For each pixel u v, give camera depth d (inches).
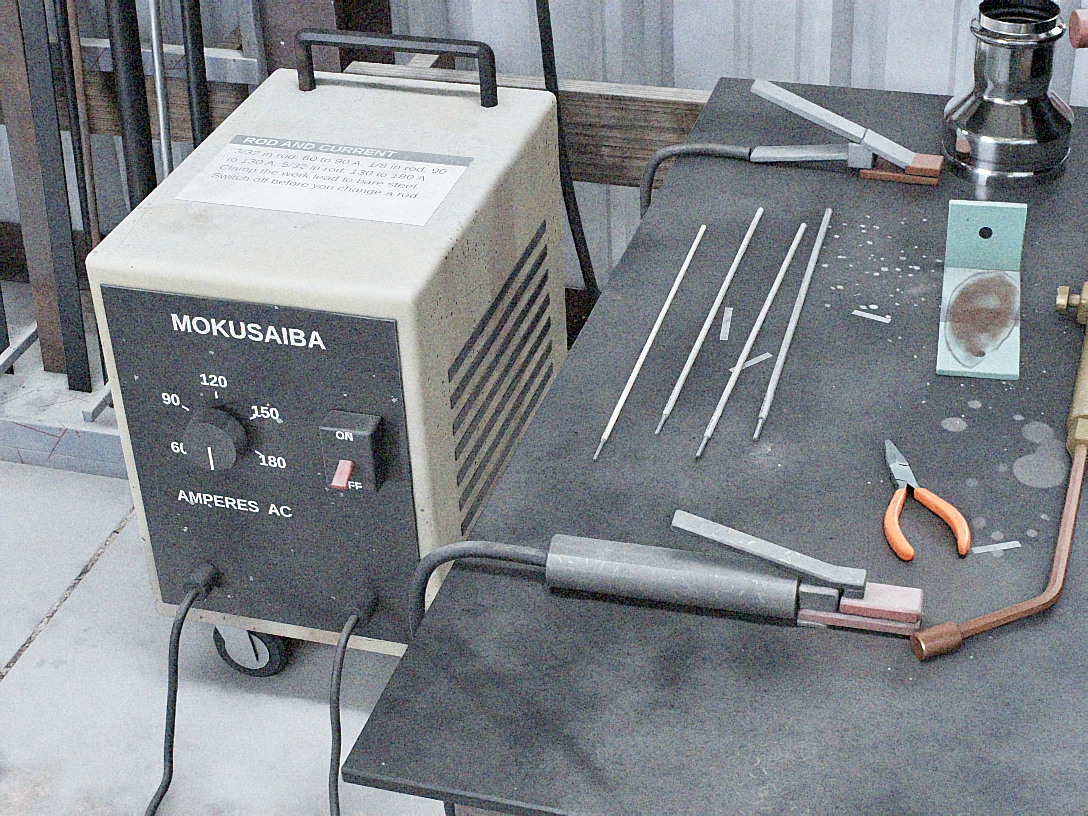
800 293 59.75
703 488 51.68
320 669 94.92
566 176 96.64
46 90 107.09
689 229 64.04
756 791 42.11
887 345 57.36
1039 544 49.00
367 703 92.68
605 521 50.63
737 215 64.72
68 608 99.84
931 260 61.56
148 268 79.62
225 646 93.80
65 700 93.83
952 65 103.86
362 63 106.88
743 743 43.39
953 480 51.48
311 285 77.64
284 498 84.09
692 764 42.90
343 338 78.26
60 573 102.37
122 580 101.63
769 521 50.32
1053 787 41.82
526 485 52.16
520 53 111.15
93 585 101.38
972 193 65.31
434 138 88.42
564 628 47.04
